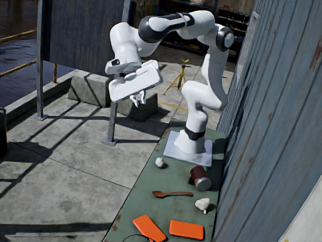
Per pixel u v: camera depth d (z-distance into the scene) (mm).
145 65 941
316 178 337
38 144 2919
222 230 919
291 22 767
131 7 2541
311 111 445
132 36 972
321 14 495
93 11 2657
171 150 1512
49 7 2762
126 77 938
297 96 549
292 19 761
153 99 3963
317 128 399
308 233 298
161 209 1128
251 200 649
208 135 1757
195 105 1415
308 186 354
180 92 5026
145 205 1132
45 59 3061
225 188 1139
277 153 559
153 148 3297
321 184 310
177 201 1187
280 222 412
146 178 1286
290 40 733
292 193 422
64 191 2403
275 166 562
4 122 2494
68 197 2351
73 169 2691
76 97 3973
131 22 2607
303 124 468
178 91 5051
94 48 2833
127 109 3828
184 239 1007
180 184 1292
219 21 7692
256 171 725
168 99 4647
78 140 3143
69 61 2983
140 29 913
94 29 2740
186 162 1457
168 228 1043
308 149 412
